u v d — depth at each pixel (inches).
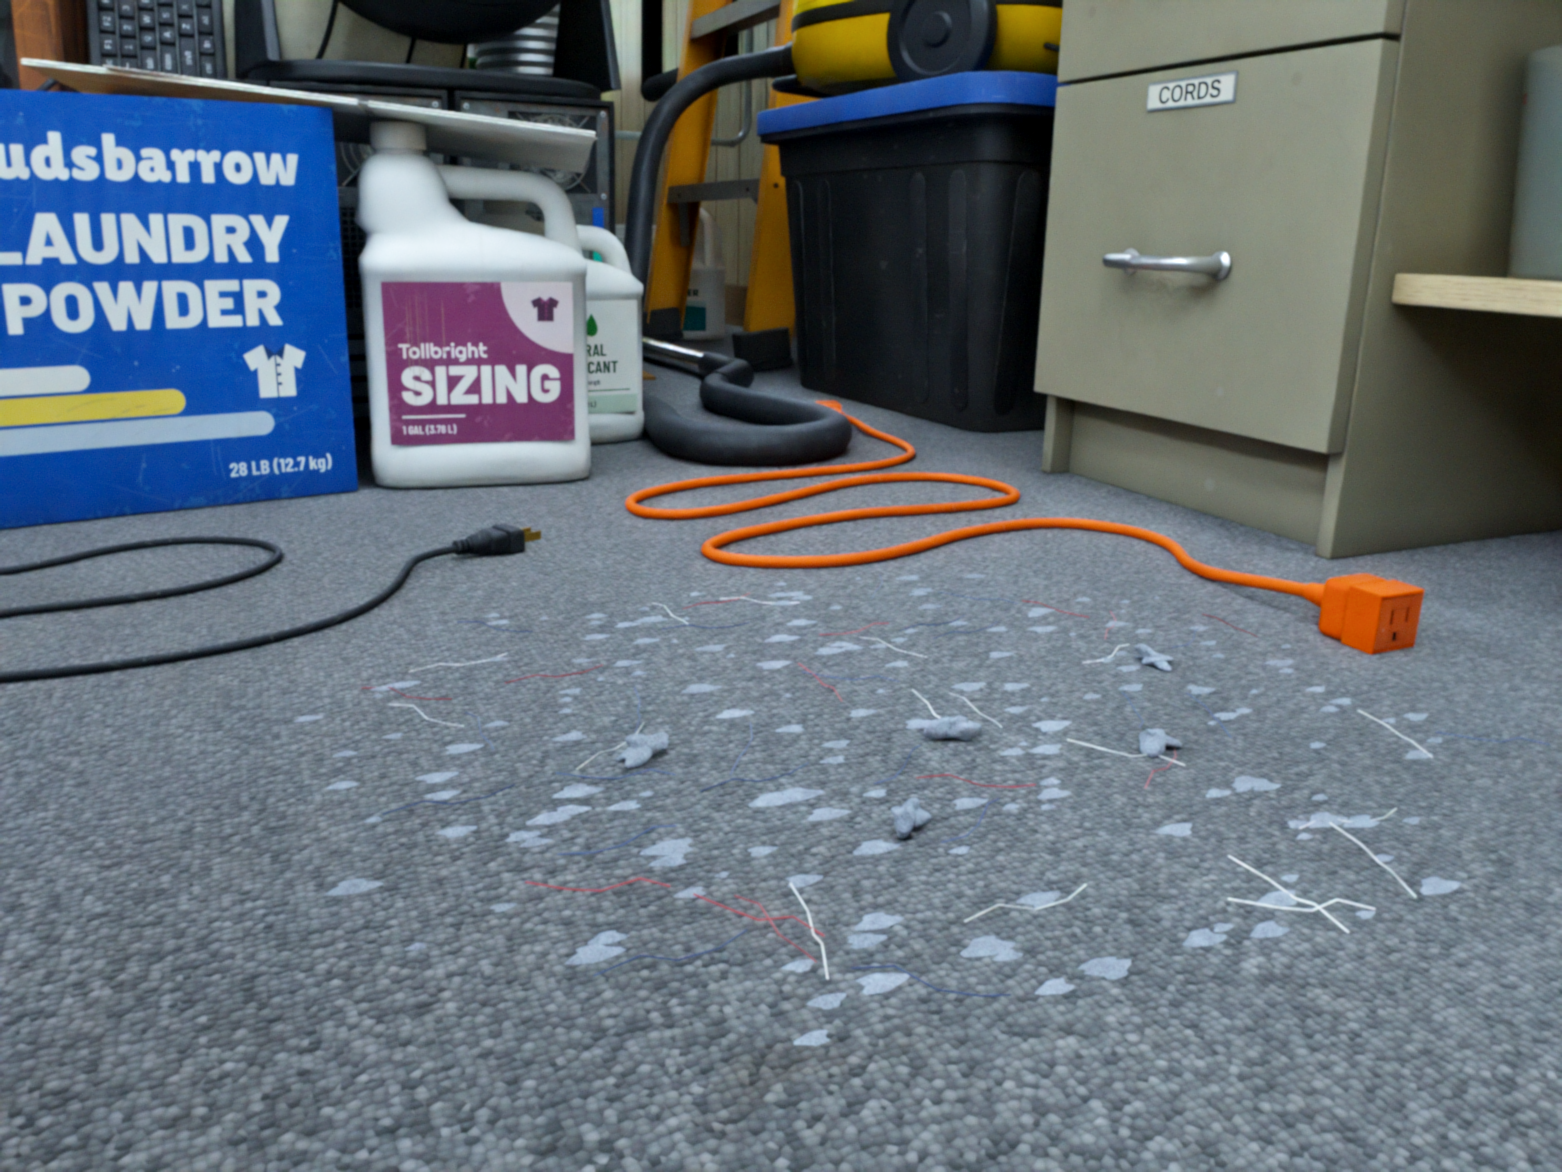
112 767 17.78
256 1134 10.56
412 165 35.64
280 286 34.37
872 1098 11.33
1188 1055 12.01
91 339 31.76
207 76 47.16
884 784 18.04
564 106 47.84
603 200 49.58
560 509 35.54
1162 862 15.89
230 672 21.81
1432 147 29.53
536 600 26.66
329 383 35.90
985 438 50.64
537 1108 11.06
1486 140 30.33
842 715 20.64
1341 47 29.02
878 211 55.59
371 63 44.15
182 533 31.71
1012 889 15.15
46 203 30.32
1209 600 27.97
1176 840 16.49
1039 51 51.23
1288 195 31.09
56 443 31.85
